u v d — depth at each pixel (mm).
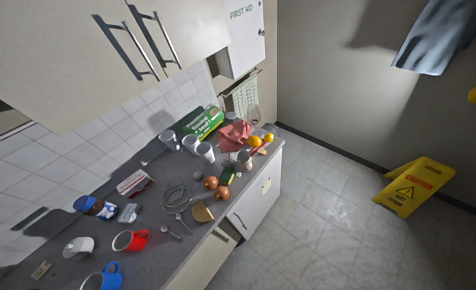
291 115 2078
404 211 1497
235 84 1348
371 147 1693
